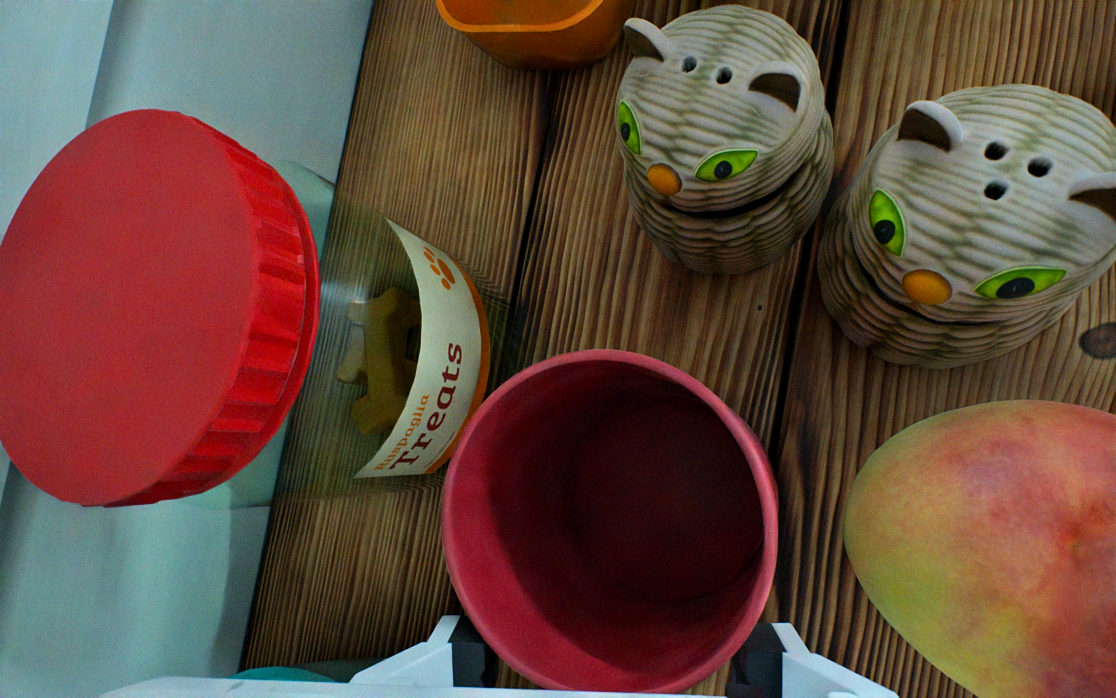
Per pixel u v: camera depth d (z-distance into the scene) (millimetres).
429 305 181
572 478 240
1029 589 129
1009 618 131
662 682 132
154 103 220
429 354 179
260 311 127
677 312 235
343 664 232
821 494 209
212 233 130
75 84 196
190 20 227
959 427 150
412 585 263
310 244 144
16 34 180
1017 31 204
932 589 141
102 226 144
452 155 281
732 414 131
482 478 168
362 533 276
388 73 301
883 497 154
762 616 212
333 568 279
